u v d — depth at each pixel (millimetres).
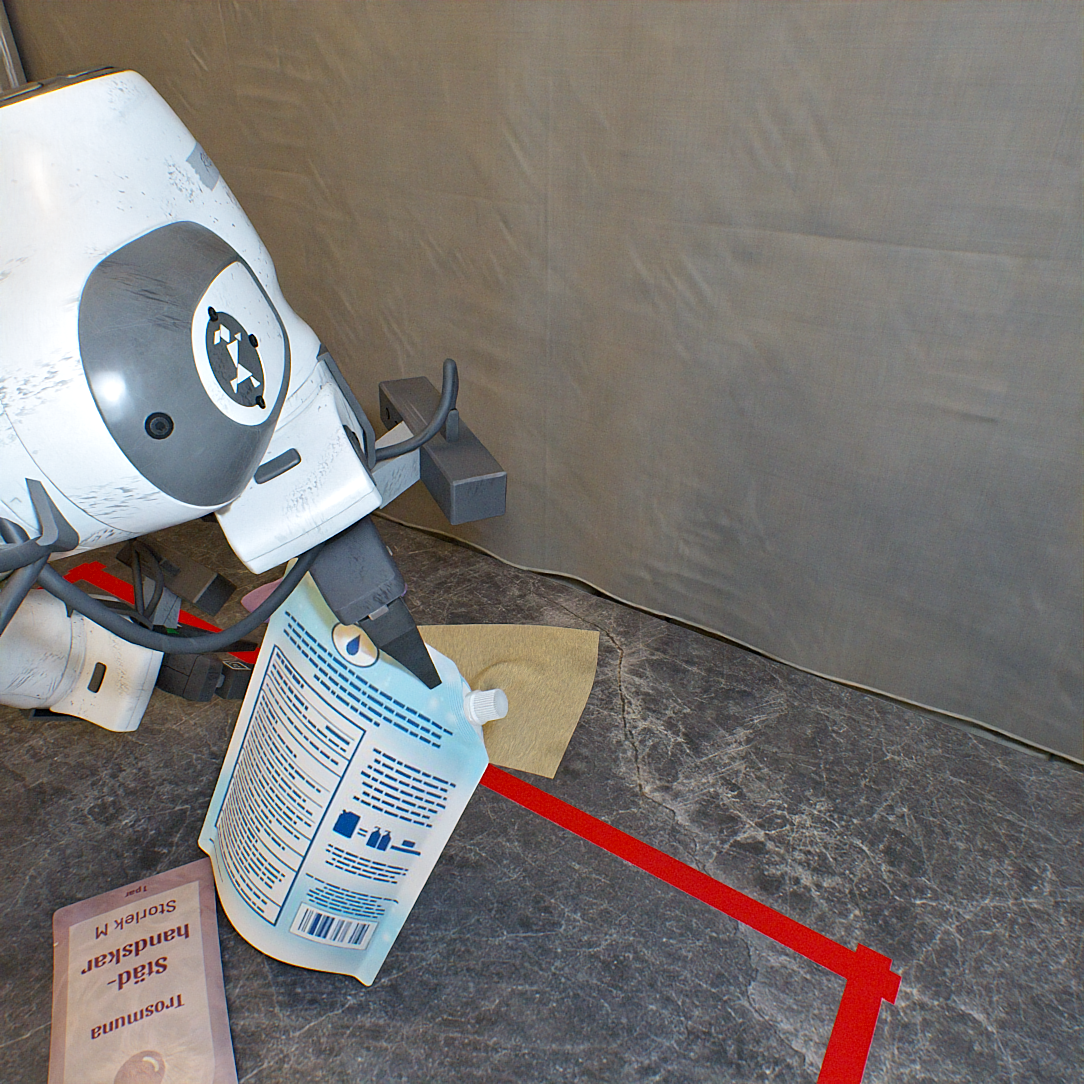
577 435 1013
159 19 1083
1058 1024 624
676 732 873
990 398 740
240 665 707
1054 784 820
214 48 1061
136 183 289
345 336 1144
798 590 920
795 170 747
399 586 420
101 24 1150
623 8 772
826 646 932
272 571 1131
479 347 1026
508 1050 601
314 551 375
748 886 716
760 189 770
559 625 1030
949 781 820
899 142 690
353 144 995
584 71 817
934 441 780
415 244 1015
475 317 1010
